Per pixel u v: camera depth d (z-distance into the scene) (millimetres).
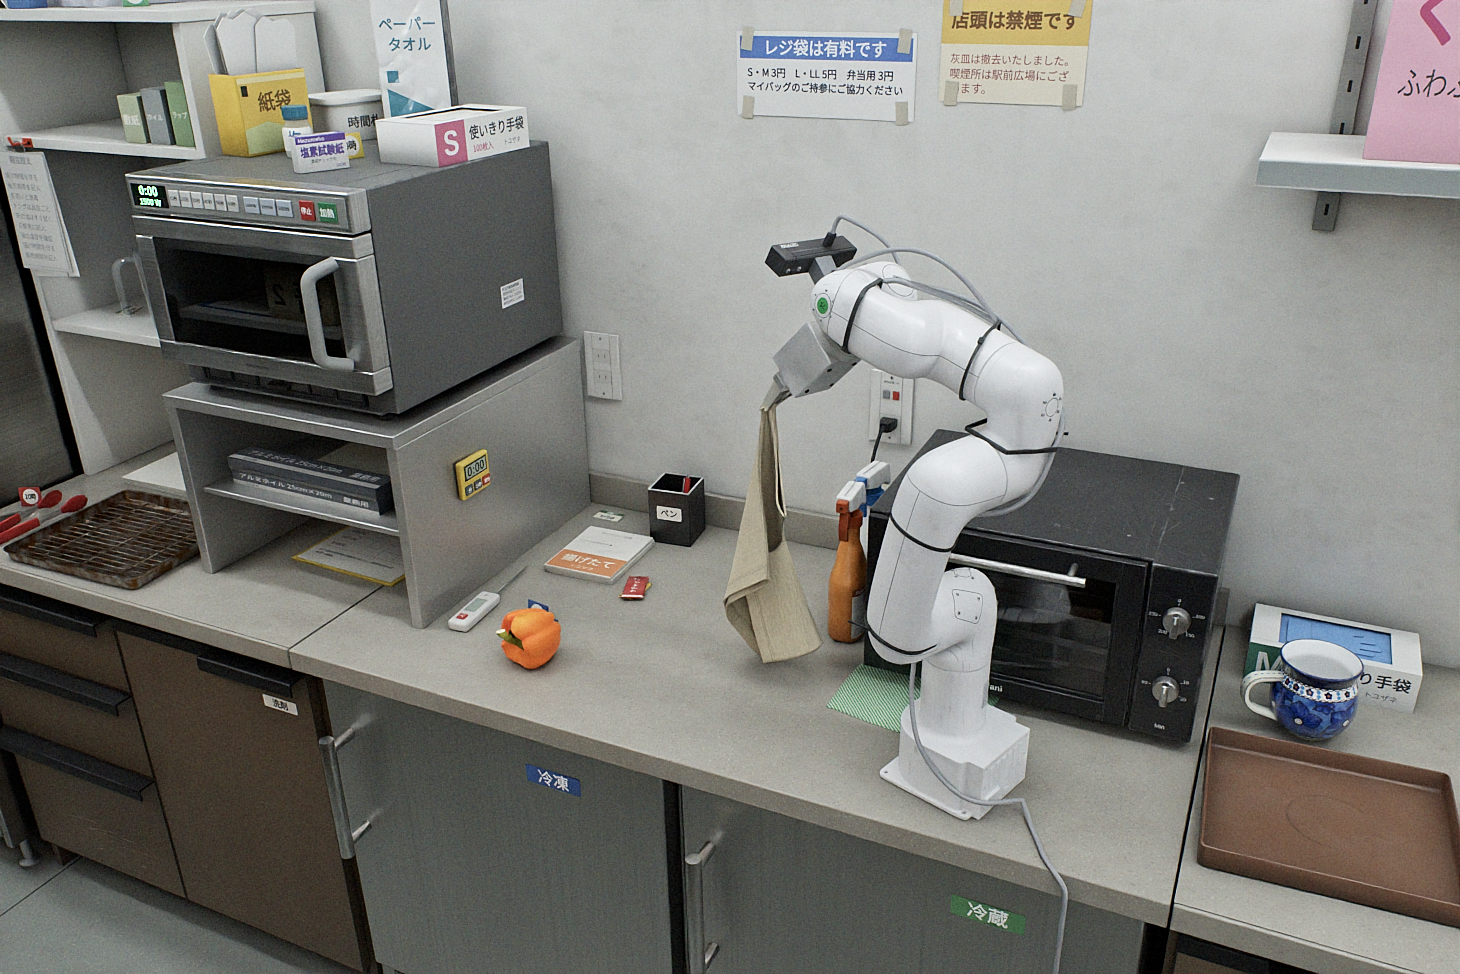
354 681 1745
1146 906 1300
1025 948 1434
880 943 1534
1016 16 1607
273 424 1791
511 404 1945
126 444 2454
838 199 1815
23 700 2257
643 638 1797
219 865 2180
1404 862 1334
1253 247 1591
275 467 1905
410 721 1772
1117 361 1728
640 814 1635
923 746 1422
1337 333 1588
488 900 1859
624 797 1636
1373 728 1563
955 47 1656
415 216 1690
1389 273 1534
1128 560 1457
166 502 2233
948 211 1750
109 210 2332
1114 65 1579
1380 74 1282
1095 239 1675
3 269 2198
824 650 1758
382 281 1651
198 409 1852
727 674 1705
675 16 1815
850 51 1721
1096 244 1677
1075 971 1415
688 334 2022
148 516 2191
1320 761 1486
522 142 1882
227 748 2021
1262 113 1526
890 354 1254
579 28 1892
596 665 1732
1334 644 1550
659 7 1821
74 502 2226
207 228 1694
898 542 1242
